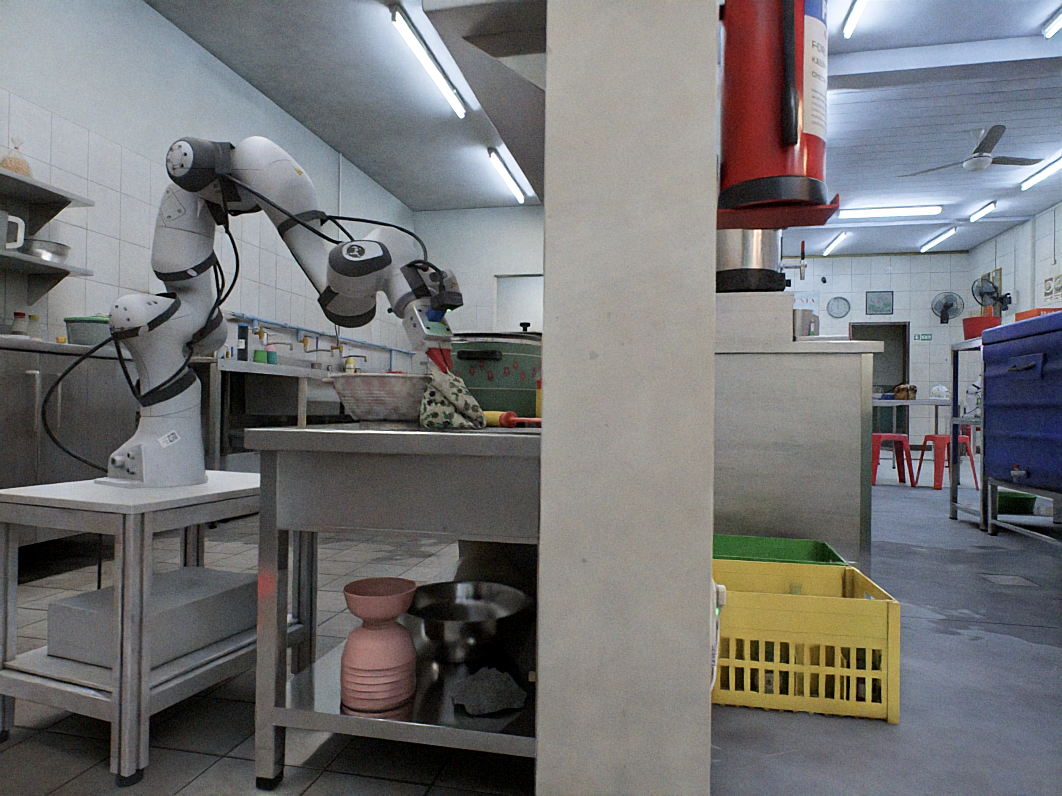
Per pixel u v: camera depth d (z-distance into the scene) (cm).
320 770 114.0
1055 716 137.6
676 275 67.1
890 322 1094.9
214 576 146.2
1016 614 207.2
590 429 68.7
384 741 123.9
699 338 66.6
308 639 148.8
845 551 203.5
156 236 131.9
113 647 108.7
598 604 68.3
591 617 68.5
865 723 133.4
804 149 87.9
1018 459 310.0
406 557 273.9
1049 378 285.6
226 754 118.7
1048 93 542.6
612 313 68.4
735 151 91.4
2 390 215.2
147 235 362.2
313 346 533.2
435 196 684.3
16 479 220.1
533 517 102.3
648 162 67.8
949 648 176.5
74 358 241.1
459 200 696.5
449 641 122.4
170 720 130.8
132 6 350.3
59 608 124.3
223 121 422.7
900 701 143.7
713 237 66.4
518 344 140.7
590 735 68.4
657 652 67.0
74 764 114.5
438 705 108.5
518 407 140.7
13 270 287.2
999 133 560.2
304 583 148.1
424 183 644.7
